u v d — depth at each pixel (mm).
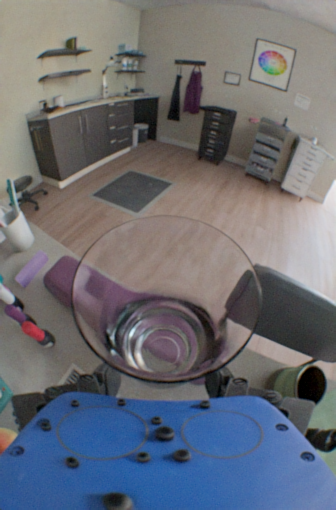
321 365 884
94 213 1652
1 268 355
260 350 987
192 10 1051
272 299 317
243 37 1212
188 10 1065
